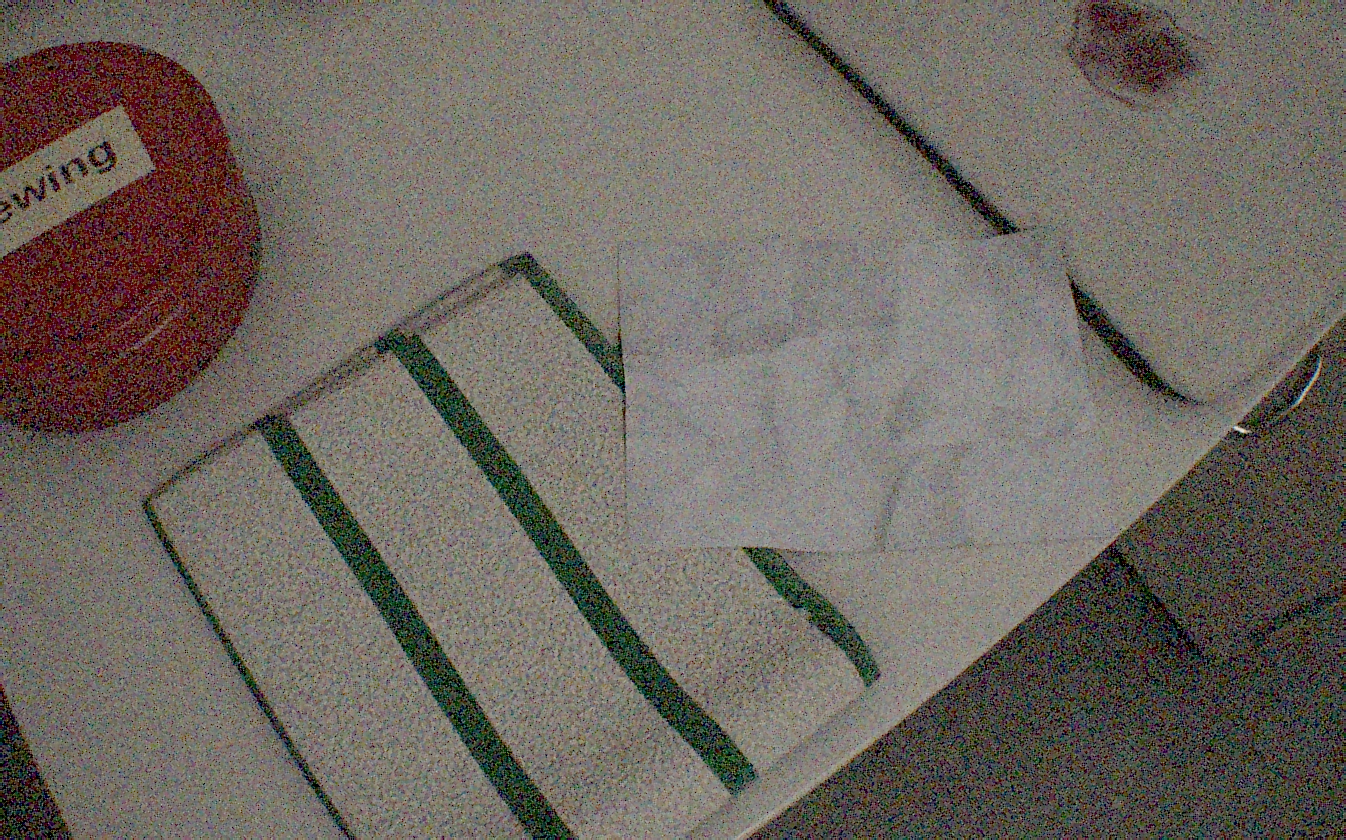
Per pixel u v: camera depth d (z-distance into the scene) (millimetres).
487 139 549
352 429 465
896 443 472
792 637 417
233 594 432
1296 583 1030
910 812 1189
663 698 412
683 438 464
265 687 415
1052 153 530
